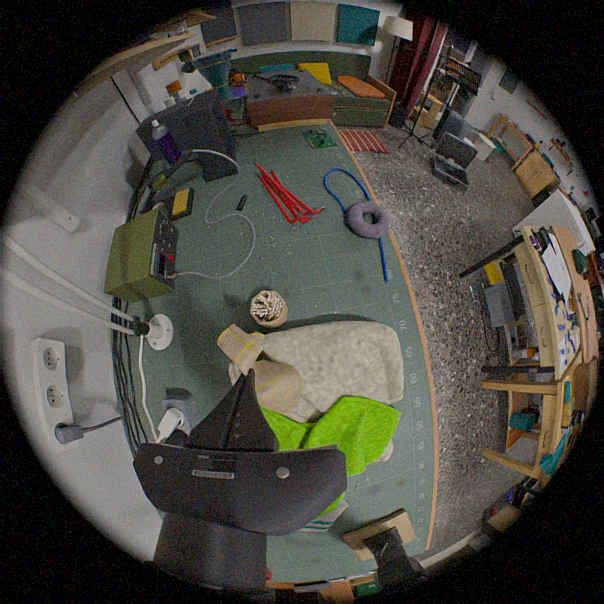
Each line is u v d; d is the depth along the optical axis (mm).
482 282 1307
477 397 1071
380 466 275
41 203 123
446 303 1266
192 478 63
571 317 451
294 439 271
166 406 271
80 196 245
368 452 261
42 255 157
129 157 408
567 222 635
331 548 209
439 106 1537
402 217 1448
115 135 308
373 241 385
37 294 64
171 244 361
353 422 266
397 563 110
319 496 58
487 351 1160
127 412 290
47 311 170
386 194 1509
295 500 56
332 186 423
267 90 423
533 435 629
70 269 240
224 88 653
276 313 319
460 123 1214
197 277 370
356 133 1749
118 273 274
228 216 400
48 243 171
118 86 212
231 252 382
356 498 255
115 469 204
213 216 406
